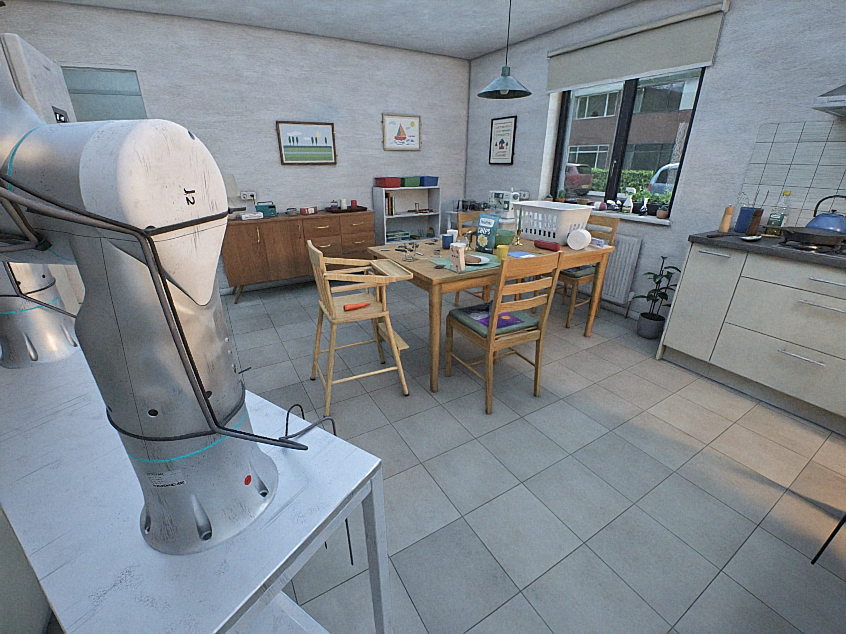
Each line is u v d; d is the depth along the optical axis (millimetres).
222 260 3762
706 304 2226
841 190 1979
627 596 1151
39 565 362
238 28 3158
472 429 1911
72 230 258
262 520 419
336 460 506
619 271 3194
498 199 4058
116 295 278
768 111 2186
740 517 1404
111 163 240
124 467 489
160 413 328
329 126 3825
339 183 4101
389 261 2230
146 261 261
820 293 1759
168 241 277
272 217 3572
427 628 1078
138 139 249
